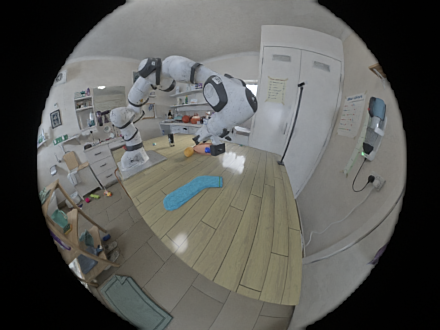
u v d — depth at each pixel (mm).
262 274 128
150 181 395
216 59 1276
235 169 574
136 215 772
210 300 261
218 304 236
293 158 963
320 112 611
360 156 260
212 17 357
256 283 110
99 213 562
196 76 275
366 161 206
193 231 232
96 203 642
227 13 300
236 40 742
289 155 977
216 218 281
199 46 894
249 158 742
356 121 282
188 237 213
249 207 329
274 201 355
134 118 398
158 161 552
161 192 348
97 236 290
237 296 292
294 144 898
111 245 366
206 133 340
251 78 1238
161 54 925
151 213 253
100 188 879
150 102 1572
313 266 290
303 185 1003
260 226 257
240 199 364
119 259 312
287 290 76
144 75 228
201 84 1527
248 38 666
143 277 289
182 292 286
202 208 312
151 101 1582
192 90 1591
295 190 1093
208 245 200
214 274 133
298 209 942
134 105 342
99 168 785
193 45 854
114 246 376
